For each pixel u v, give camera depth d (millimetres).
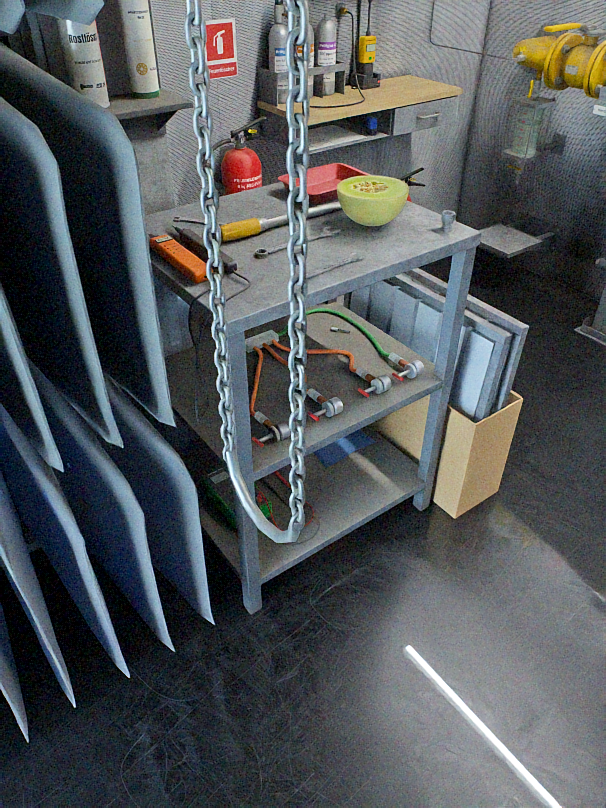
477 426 1640
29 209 864
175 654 1521
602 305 2560
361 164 2793
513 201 3034
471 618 1597
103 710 1415
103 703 1428
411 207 1469
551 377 2408
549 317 2756
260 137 2308
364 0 2396
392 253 1277
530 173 2904
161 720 1398
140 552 1222
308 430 1431
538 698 1437
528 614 1606
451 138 3041
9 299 1172
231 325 1077
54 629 1573
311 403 1508
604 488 1952
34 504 1345
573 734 1375
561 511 1878
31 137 770
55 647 1237
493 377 1589
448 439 1744
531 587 1670
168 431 1834
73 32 1093
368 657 1515
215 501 1715
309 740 1365
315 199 1465
